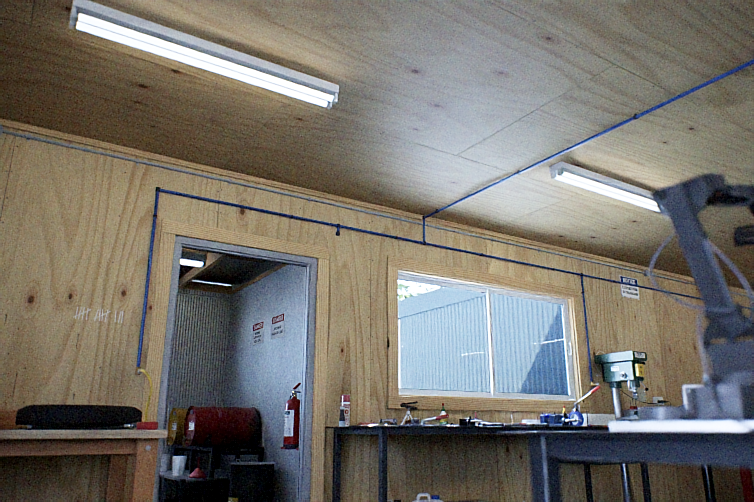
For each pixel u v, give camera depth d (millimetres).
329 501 3950
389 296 4579
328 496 3955
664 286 6660
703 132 3573
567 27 2639
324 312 4241
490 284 5212
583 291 5833
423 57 2853
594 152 3832
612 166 4036
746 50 2800
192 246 3872
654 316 6423
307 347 4146
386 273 4638
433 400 4573
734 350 1080
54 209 3463
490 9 2526
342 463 4064
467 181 4280
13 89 3122
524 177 4211
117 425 2874
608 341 5905
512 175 4117
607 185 4235
